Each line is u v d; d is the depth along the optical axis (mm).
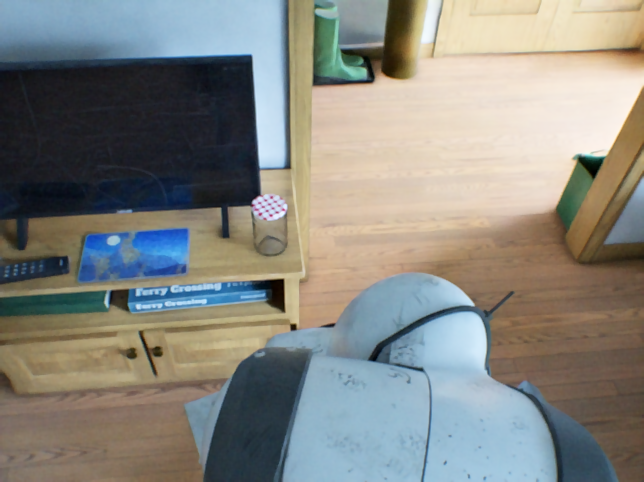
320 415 271
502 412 287
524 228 2353
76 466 1651
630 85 3124
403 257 2229
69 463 1656
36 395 1799
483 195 2486
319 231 2315
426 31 3166
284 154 1688
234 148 1380
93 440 1704
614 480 275
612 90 3085
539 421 291
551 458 271
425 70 3184
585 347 1965
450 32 3186
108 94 1236
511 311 2063
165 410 1774
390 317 353
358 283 2136
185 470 1650
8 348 1572
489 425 276
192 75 1223
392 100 2973
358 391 281
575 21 3216
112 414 1761
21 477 1626
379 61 3239
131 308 1586
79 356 1643
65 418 1749
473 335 355
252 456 264
